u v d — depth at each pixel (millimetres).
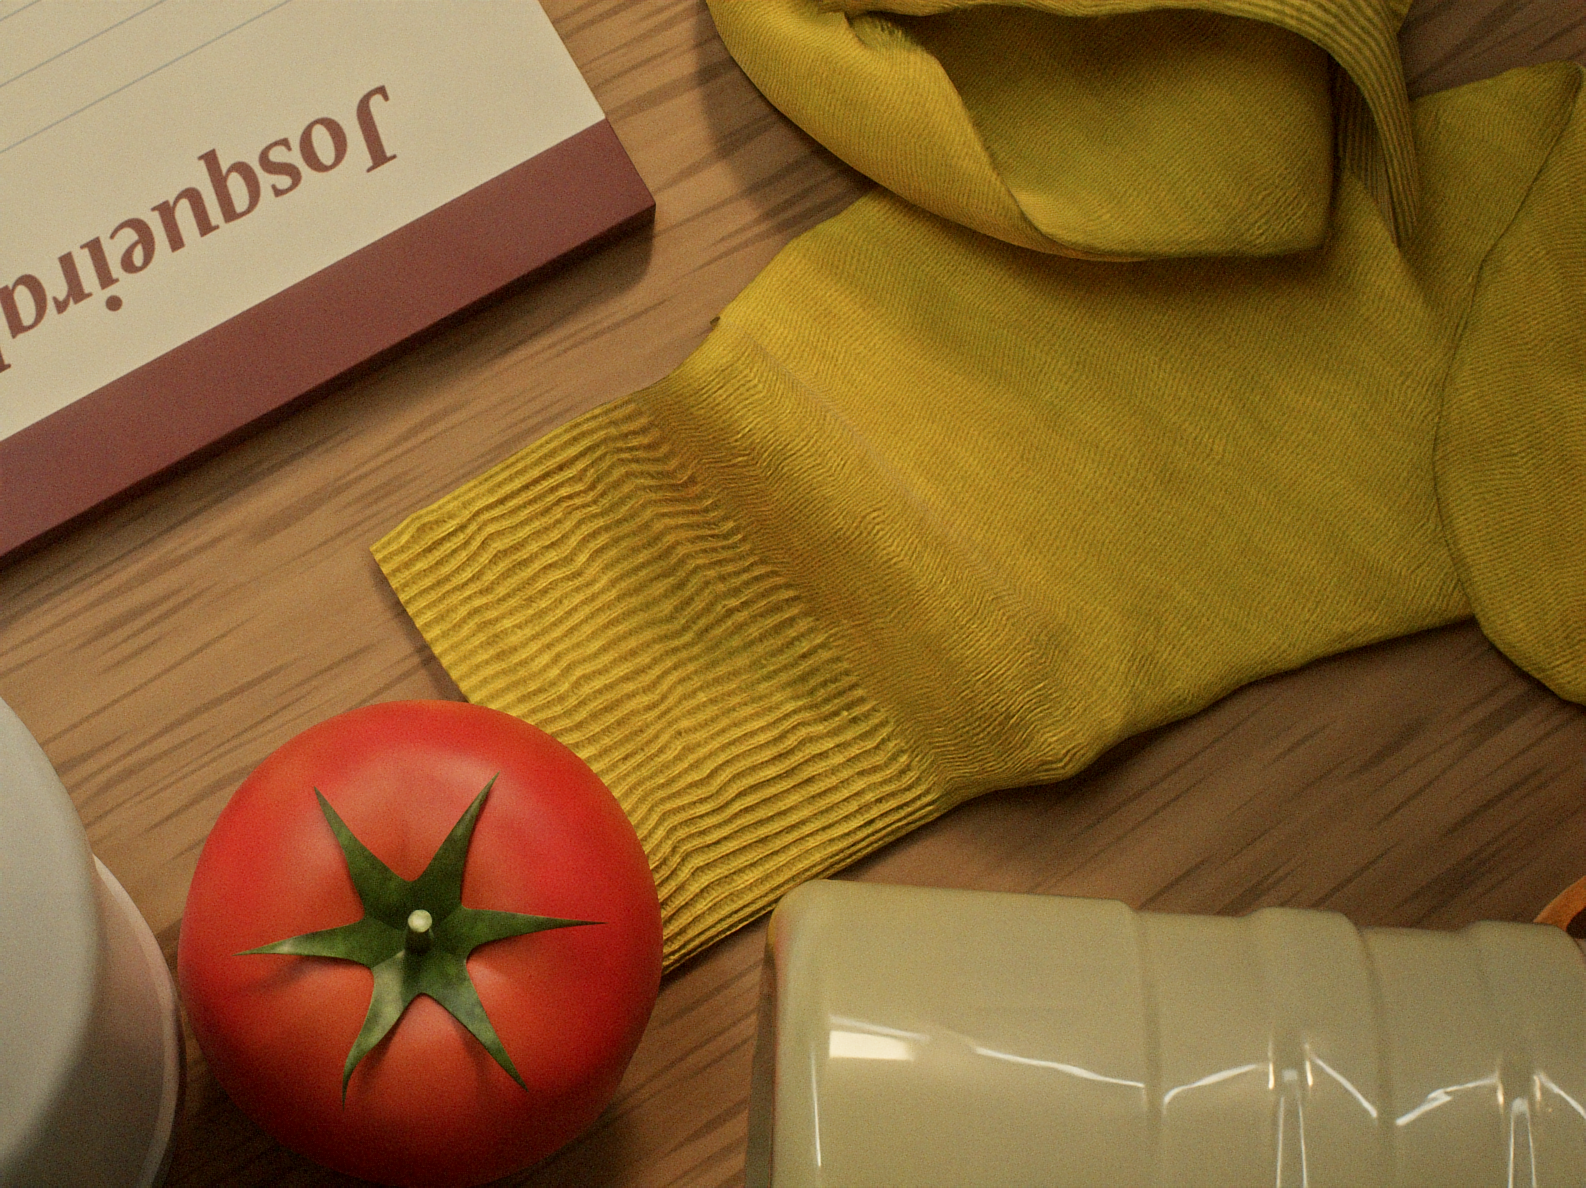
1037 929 496
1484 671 598
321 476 605
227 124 606
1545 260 599
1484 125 610
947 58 604
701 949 589
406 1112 546
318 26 609
